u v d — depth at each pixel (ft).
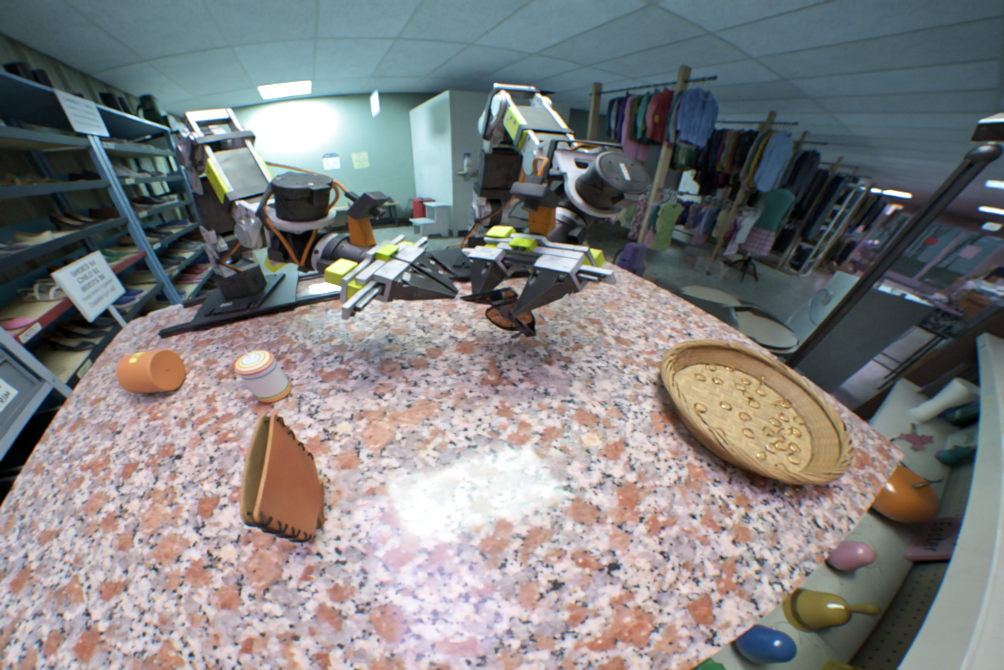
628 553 0.693
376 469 0.994
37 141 1.756
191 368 1.494
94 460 0.985
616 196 0.752
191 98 5.737
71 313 3.376
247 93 6.571
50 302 2.442
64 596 0.519
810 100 3.793
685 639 0.456
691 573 0.602
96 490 0.866
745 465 0.737
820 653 0.612
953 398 1.240
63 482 0.876
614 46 3.887
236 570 0.694
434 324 1.691
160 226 5.948
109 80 3.307
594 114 6.084
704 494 0.799
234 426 1.156
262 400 1.239
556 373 1.332
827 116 4.257
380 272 0.979
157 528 0.775
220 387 1.355
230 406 1.249
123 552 0.684
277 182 0.783
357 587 0.677
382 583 0.687
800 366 3.683
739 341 1.500
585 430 1.074
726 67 3.618
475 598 0.643
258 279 1.948
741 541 0.639
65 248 3.352
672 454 0.946
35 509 0.751
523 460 0.994
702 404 1.103
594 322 1.670
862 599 0.725
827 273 11.499
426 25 3.625
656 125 4.641
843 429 0.773
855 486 0.663
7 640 0.367
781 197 5.795
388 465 1.005
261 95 7.069
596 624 0.543
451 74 6.932
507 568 0.707
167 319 2.052
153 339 1.809
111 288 2.754
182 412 1.226
